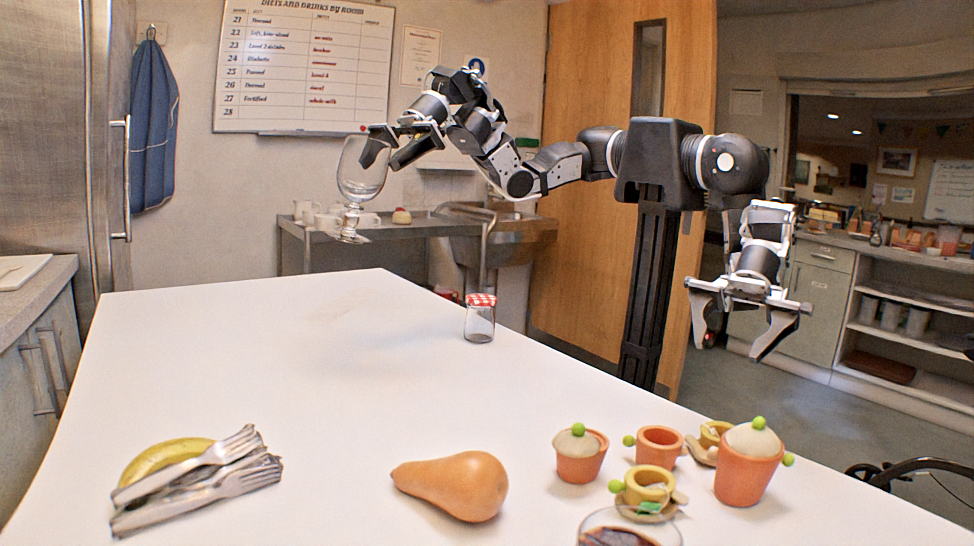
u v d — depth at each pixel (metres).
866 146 9.102
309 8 1.845
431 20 2.189
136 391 0.576
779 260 0.565
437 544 0.397
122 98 1.232
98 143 0.988
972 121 4.802
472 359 0.825
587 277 2.505
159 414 0.534
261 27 1.753
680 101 1.962
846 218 9.732
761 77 3.265
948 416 2.014
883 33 2.474
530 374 0.779
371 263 2.293
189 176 1.743
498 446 0.569
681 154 0.826
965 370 2.244
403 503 0.452
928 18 2.300
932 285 2.353
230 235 1.894
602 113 2.330
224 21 1.657
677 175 0.827
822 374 2.607
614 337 2.380
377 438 0.566
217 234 1.860
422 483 0.441
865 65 2.469
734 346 3.161
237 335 0.834
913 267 2.438
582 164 0.970
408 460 0.527
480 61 2.385
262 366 0.723
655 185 0.895
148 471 0.392
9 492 0.569
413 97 2.233
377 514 0.430
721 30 3.478
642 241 0.940
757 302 0.558
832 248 2.484
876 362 2.474
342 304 1.066
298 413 0.601
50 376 0.663
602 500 0.470
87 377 0.582
